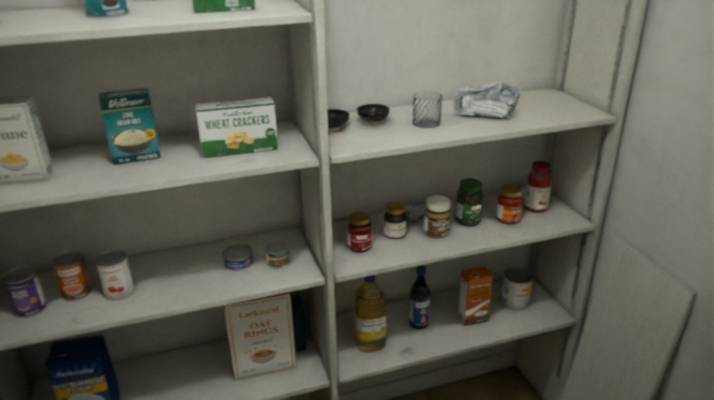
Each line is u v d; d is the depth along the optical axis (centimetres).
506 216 189.2
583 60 183.8
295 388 180.8
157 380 184.3
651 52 161.6
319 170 152.9
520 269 215.1
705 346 159.8
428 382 242.9
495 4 180.1
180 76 160.0
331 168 186.7
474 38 182.9
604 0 171.3
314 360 191.4
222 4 134.4
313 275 167.0
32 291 150.1
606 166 181.5
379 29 172.0
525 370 248.2
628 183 177.8
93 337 168.4
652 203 169.9
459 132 163.8
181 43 156.4
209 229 182.5
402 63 178.9
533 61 193.2
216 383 182.9
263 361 183.0
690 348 164.9
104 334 186.8
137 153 147.4
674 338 165.2
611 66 172.8
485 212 198.0
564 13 188.9
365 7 167.8
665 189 164.5
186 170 143.6
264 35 162.3
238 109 146.3
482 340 199.0
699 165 152.4
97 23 125.3
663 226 167.3
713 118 146.3
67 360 160.1
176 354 194.4
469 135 161.8
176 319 192.8
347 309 213.7
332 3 164.4
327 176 151.0
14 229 163.7
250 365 182.4
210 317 196.6
